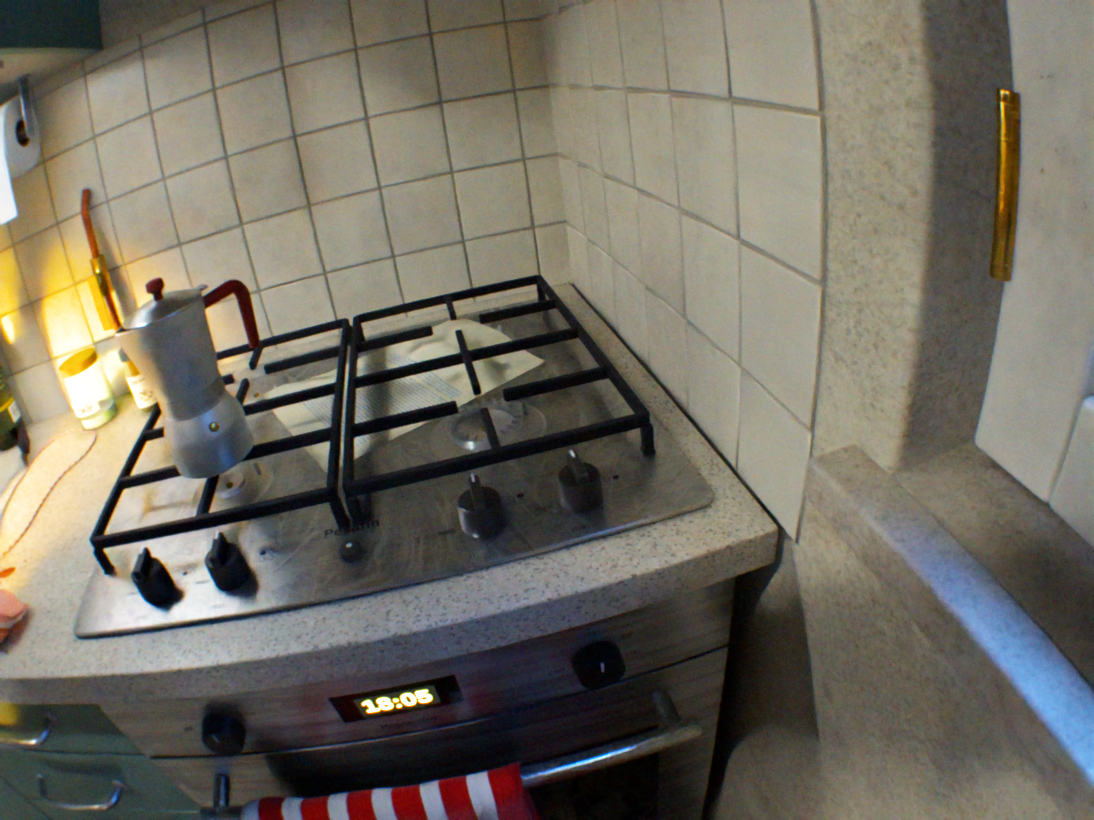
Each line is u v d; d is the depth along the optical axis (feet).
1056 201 0.642
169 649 1.339
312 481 1.923
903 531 0.951
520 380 2.334
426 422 2.153
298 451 2.089
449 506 1.749
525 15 2.550
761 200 1.304
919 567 0.876
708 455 1.839
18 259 2.320
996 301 0.966
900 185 0.873
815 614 1.464
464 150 2.788
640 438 1.925
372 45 2.455
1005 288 0.797
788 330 1.338
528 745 1.820
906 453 1.066
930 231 0.858
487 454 1.718
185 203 2.526
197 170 2.476
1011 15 0.584
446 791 1.559
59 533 1.796
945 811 0.915
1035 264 0.719
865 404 1.125
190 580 1.546
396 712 1.596
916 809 1.024
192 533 1.734
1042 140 0.629
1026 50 0.588
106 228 2.440
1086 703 0.553
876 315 1.032
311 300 2.918
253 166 2.552
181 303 1.571
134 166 2.360
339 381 2.216
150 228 2.520
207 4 2.128
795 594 1.562
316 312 2.951
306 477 1.946
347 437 1.875
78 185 2.293
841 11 0.846
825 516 1.141
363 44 2.436
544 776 1.608
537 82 2.717
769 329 1.421
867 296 1.045
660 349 2.193
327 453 2.054
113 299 2.603
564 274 3.191
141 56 2.129
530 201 2.985
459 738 1.721
